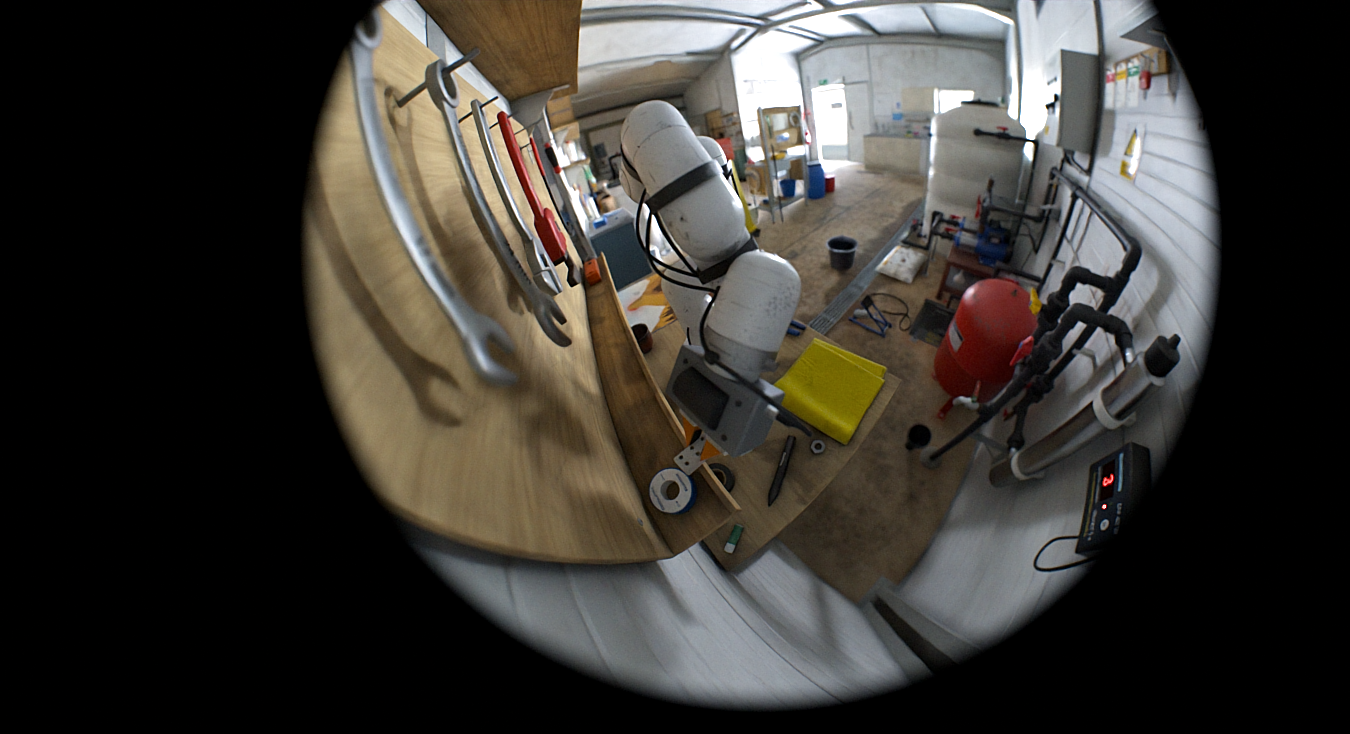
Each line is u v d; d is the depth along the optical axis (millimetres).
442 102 58
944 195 1863
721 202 205
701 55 4594
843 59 5062
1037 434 307
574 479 103
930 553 322
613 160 6361
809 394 433
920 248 2127
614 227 1786
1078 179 466
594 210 1908
